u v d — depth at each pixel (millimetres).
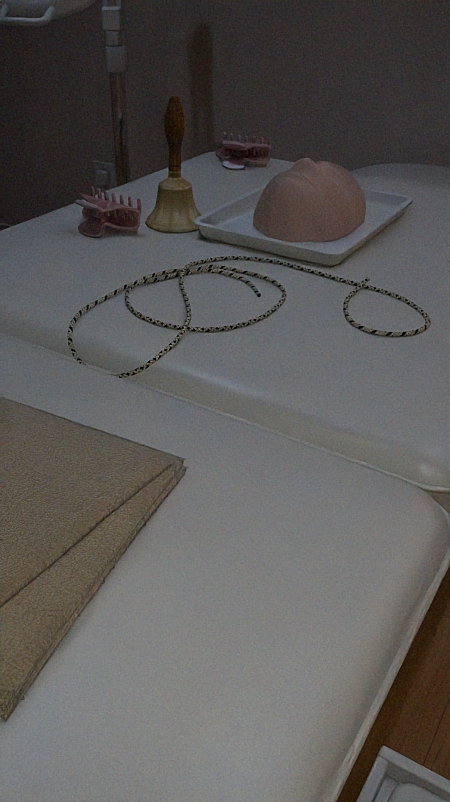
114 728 353
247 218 987
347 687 384
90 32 2014
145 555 451
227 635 401
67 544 429
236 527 474
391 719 1042
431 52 1578
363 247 907
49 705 363
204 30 1833
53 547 427
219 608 417
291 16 1702
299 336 703
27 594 404
